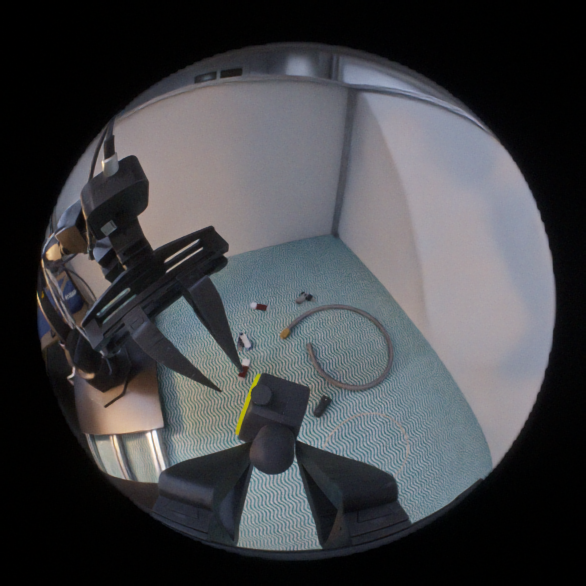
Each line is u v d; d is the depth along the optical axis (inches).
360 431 17.66
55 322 10.15
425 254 21.13
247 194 26.70
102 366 15.41
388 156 20.49
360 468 2.55
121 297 5.78
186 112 15.38
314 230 35.79
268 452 2.94
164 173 19.79
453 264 17.97
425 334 24.17
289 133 22.29
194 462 2.50
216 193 24.80
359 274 31.11
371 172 24.20
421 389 20.11
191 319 25.11
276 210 30.29
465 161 12.16
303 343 23.72
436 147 14.28
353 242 33.51
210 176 22.81
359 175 26.51
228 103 16.63
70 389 41.42
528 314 10.42
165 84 45.55
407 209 21.35
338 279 30.25
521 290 10.98
